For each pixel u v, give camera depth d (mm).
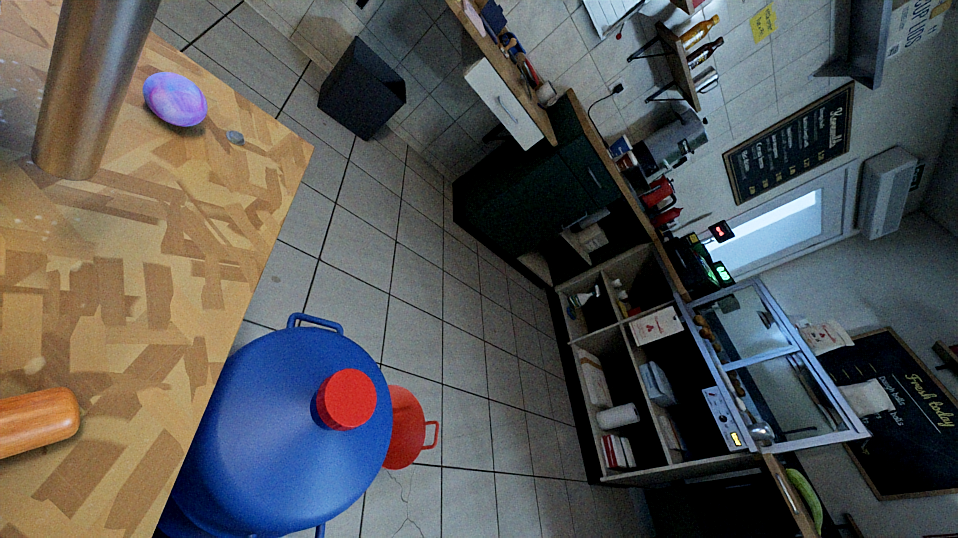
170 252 226
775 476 1423
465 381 1504
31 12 224
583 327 2684
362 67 1412
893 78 1971
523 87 1545
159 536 584
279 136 343
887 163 2334
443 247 1848
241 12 1415
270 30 1509
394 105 1567
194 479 445
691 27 1683
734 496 1971
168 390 196
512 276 2388
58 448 157
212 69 1177
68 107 134
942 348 2387
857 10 1644
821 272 3134
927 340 2554
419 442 959
